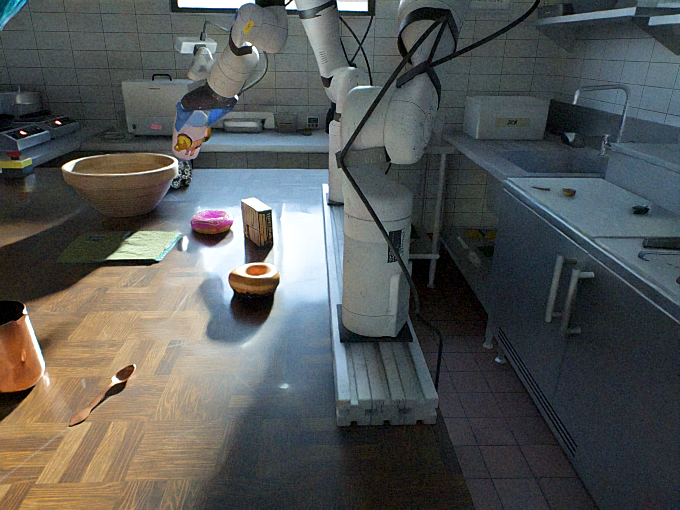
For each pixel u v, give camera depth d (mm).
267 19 932
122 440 570
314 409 624
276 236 1189
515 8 2939
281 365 709
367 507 492
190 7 2911
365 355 665
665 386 1093
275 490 509
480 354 2362
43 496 499
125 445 563
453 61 3041
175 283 947
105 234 1165
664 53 2132
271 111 3120
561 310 1559
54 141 2609
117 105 3076
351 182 604
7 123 2390
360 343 692
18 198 1445
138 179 1220
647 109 2241
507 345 2125
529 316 1794
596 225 1485
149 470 531
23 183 1599
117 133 2665
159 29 2919
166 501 495
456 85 3096
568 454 1610
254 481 520
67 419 601
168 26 2915
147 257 1044
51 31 2905
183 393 649
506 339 2138
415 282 3077
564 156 2598
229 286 939
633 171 1861
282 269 1014
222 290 923
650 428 1143
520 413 1983
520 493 1625
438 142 2760
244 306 868
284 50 2986
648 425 1149
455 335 2515
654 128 2161
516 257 1912
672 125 2071
